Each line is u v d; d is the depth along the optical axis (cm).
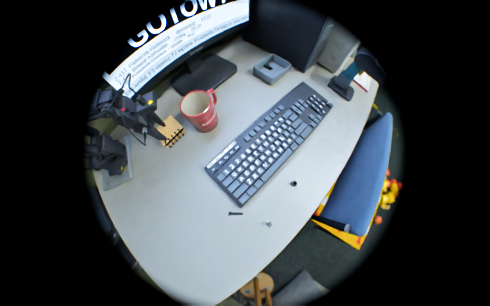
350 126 35.4
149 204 29.8
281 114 34.4
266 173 29.6
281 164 30.7
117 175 30.2
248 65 42.1
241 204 28.4
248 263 26.1
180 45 25.3
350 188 33.7
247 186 28.9
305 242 89.3
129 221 28.2
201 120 28.1
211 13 23.4
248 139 31.9
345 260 81.7
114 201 29.6
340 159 32.5
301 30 28.0
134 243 26.5
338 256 83.6
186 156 33.3
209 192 30.8
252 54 43.9
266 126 33.5
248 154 30.8
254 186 29.4
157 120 28.6
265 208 29.6
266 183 31.2
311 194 30.3
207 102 31.7
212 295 23.3
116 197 30.0
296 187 30.8
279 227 28.4
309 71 41.5
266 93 38.4
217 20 26.4
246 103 37.4
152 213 29.2
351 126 35.4
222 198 30.4
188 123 35.9
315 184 30.9
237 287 24.1
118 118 17.4
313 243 88.7
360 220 22.0
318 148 33.5
